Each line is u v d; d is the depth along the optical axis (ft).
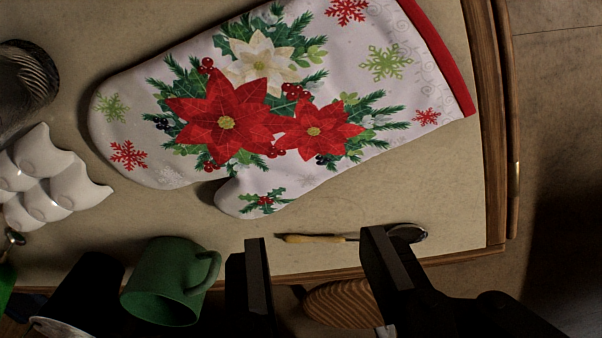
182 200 1.229
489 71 0.890
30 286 1.768
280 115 0.904
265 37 0.806
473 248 1.315
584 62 3.161
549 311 6.118
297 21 0.783
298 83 0.851
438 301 0.345
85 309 1.206
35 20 0.838
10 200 1.211
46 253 1.517
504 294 0.344
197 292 1.136
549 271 5.273
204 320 6.642
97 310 1.245
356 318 3.512
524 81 3.366
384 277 0.390
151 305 1.298
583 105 3.462
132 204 1.258
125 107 0.934
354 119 0.917
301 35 0.795
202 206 1.241
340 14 0.763
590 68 3.192
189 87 0.881
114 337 5.430
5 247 1.534
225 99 0.890
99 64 0.926
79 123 1.051
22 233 1.410
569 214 4.464
